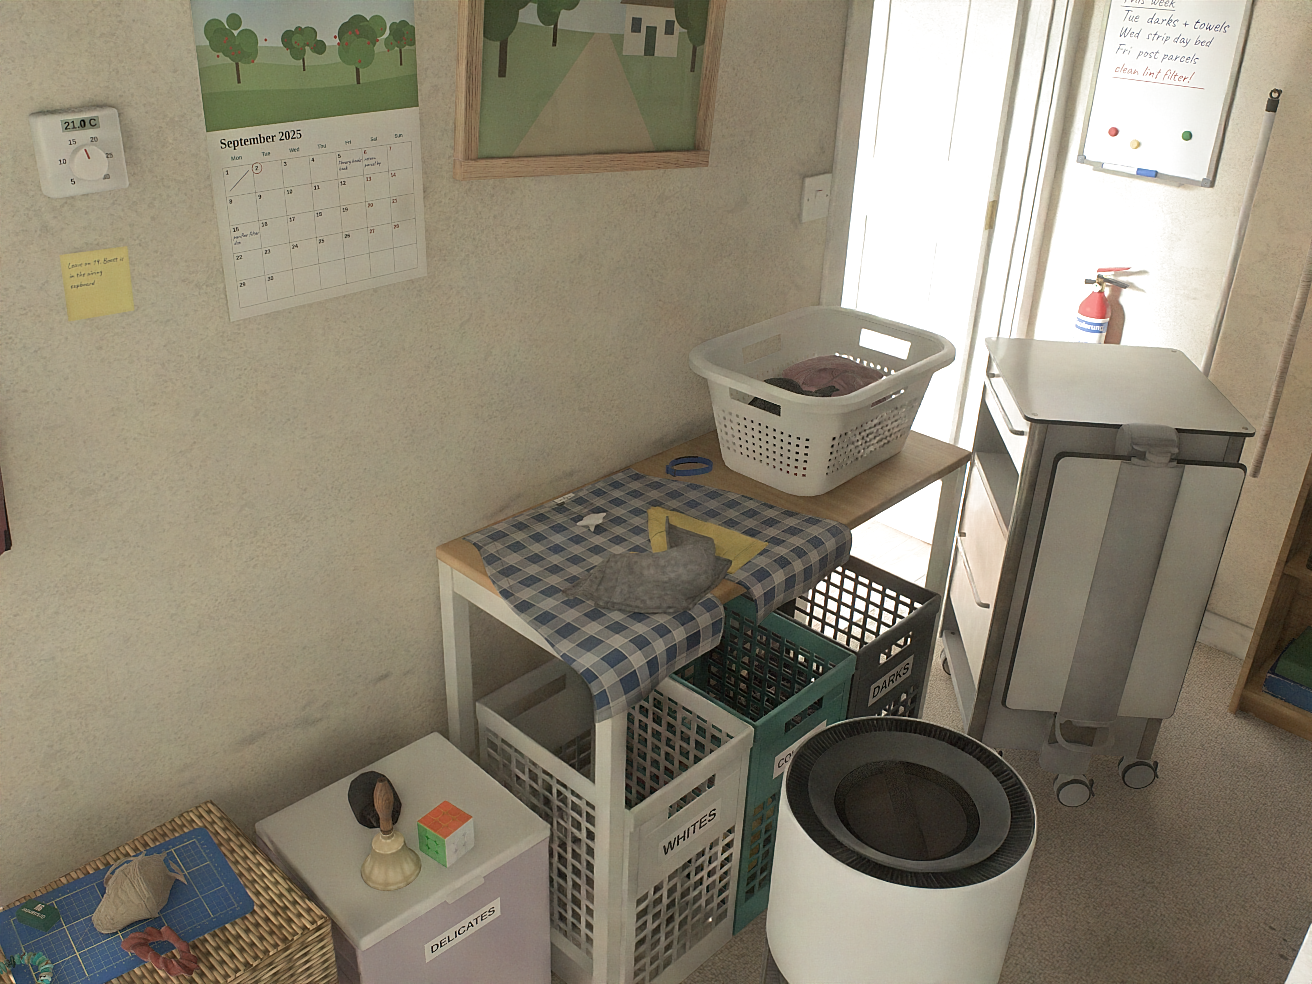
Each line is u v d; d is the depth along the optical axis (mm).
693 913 2150
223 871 1447
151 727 1530
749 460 1987
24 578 1332
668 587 1641
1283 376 2652
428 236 1592
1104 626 2183
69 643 1402
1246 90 2551
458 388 1728
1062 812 2432
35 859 1465
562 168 1694
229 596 1553
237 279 1399
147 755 1540
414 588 1801
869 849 1028
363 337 1571
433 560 1811
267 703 1663
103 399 1330
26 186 1189
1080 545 2127
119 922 1340
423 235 1580
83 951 1325
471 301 1688
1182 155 2686
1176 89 2649
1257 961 2085
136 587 1444
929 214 3095
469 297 1683
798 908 1061
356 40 1405
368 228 1511
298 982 1392
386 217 1526
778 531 1833
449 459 1763
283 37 1335
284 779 1736
